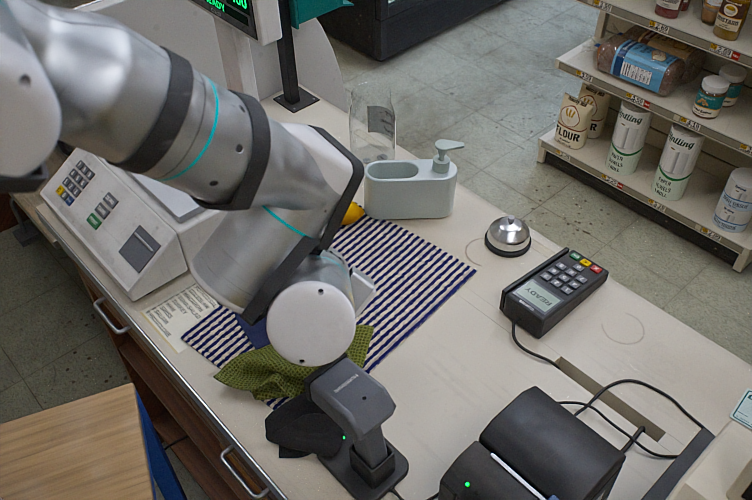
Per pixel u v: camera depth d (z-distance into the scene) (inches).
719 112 90.09
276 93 65.46
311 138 28.22
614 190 106.47
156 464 47.15
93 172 51.57
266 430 40.04
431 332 45.03
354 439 33.69
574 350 43.79
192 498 75.37
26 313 94.43
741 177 91.18
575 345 44.06
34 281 98.59
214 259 29.60
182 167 23.40
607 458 32.85
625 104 98.16
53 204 52.33
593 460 32.79
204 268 29.76
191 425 61.14
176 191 48.19
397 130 122.46
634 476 37.81
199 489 76.08
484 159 116.09
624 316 45.63
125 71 20.34
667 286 95.36
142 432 40.48
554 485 32.22
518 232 49.03
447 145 49.23
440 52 141.13
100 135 20.89
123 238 48.02
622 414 41.81
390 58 139.86
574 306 45.59
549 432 33.87
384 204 51.30
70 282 98.30
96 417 40.86
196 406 49.46
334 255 35.25
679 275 96.74
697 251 99.94
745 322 90.71
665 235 102.38
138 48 20.95
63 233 52.43
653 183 100.83
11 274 99.65
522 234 49.15
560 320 45.09
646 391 41.57
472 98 129.07
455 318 45.81
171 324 45.95
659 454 38.42
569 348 43.90
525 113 125.26
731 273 96.81
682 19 88.33
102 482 37.99
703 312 92.02
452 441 39.50
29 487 37.90
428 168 50.82
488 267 49.00
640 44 95.07
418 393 41.79
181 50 57.45
